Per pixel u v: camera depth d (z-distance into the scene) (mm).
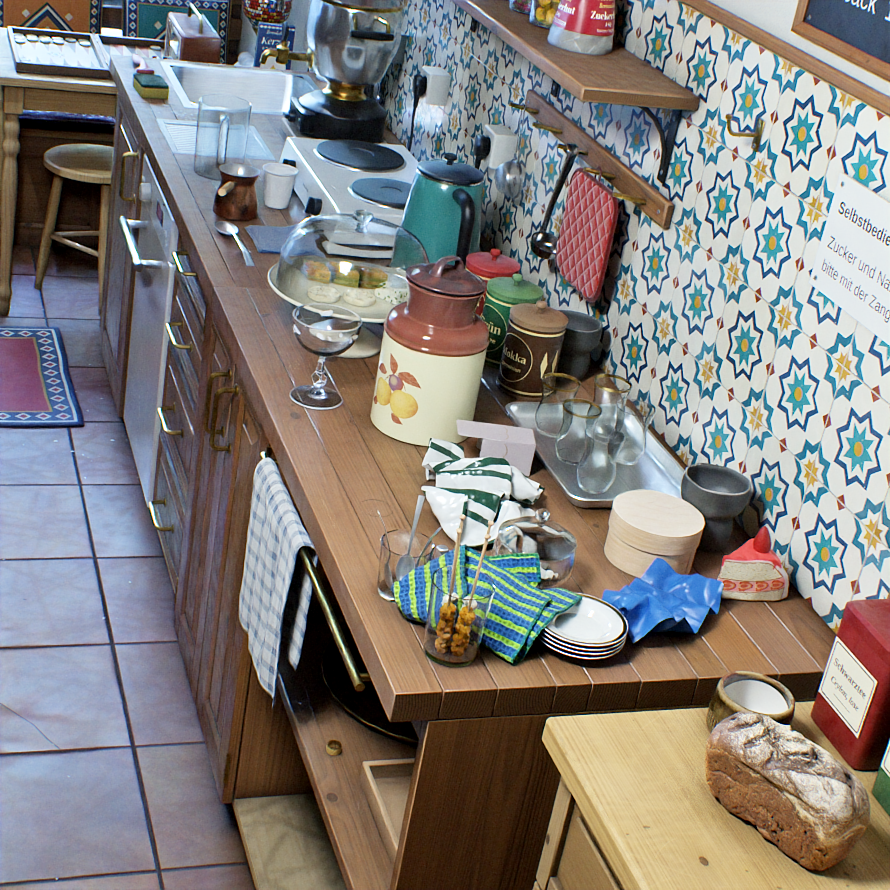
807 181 2015
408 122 3562
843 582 1931
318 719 2286
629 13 2504
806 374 2014
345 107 3385
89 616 3274
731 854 1538
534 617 1789
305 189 3071
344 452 2173
